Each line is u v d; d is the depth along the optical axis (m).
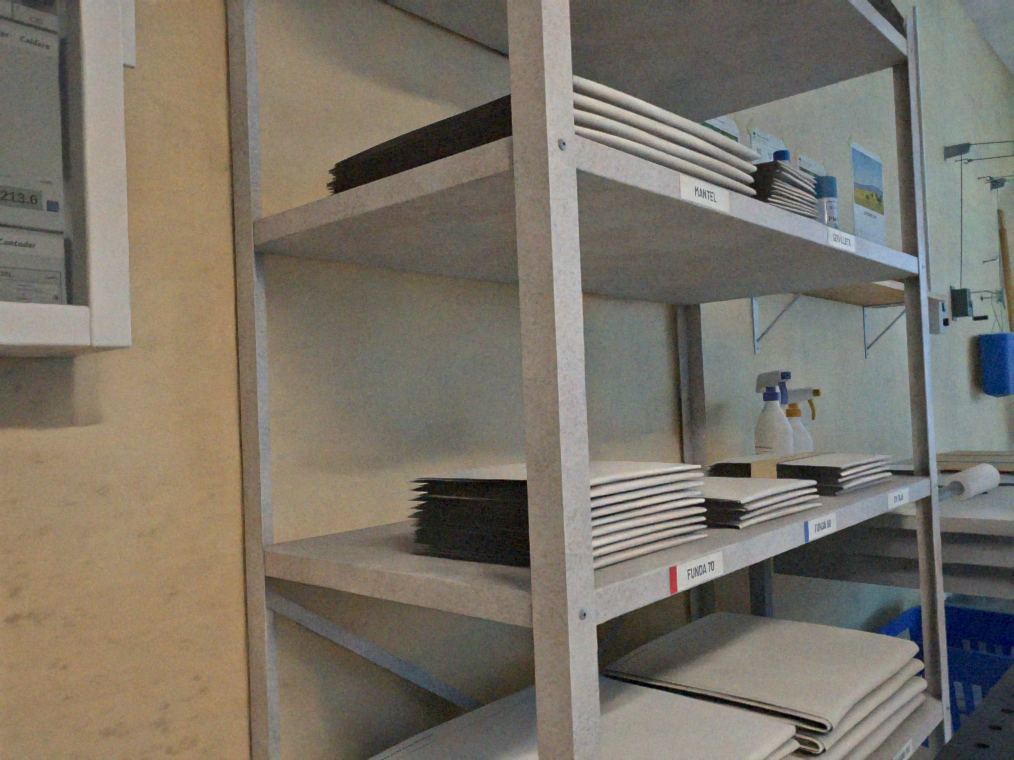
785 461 1.237
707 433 1.729
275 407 0.959
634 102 0.758
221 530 0.901
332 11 1.048
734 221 0.873
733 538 0.846
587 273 1.187
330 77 1.041
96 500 0.805
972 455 2.500
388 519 1.077
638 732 0.942
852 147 2.480
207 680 0.881
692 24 1.202
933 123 3.187
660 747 0.898
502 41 1.232
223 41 0.931
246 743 0.912
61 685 0.774
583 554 0.628
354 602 1.030
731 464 1.261
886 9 1.272
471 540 0.787
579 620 0.621
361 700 1.031
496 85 1.278
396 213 0.774
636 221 0.853
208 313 0.902
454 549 0.807
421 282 1.141
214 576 0.893
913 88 1.360
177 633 0.859
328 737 0.992
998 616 2.219
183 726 0.859
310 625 0.964
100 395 0.813
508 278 1.203
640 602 0.688
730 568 0.810
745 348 1.881
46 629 0.767
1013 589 1.445
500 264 1.080
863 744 1.122
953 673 1.950
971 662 1.919
